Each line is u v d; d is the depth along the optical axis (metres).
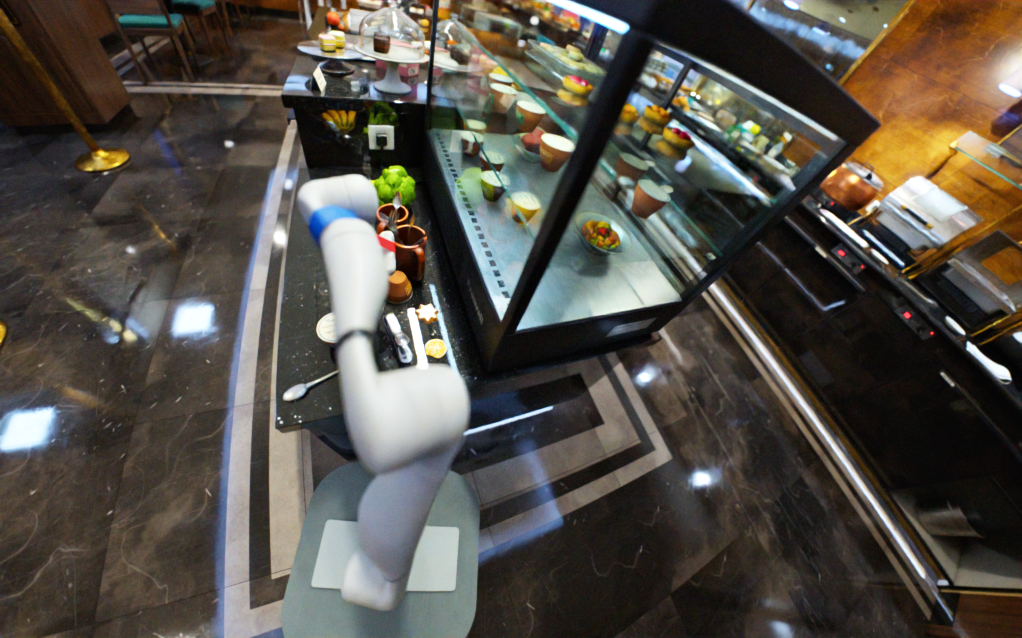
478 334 0.672
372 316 0.303
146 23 1.881
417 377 0.277
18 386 0.802
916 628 1.094
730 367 1.857
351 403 0.250
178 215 1.429
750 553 1.168
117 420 0.860
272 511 0.867
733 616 1.000
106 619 0.592
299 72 0.860
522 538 1.024
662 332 1.874
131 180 1.477
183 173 1.618
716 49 0.217
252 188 1.694
